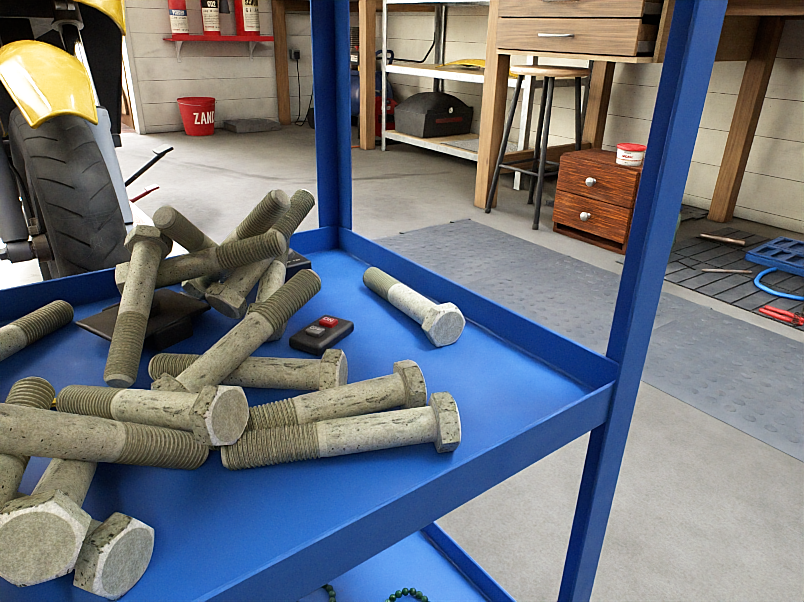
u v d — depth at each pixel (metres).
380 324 0.545
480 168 2.472
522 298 1.676
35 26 0.917
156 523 0.323
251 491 0.347
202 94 4.125
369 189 2.776
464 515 0.931
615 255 2.033
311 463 0.370
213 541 0.313
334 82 0.650
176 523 0.323
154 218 0.487
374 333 0.528
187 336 0.510
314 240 0.704
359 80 3.861
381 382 0.403
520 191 2.808
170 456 0.338
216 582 0.290
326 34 0.625
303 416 0.383
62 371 0.460
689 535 0.905
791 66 2.195
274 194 0.502
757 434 1.132
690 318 1.584
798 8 1.646
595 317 1.575
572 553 0.523
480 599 0.643
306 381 0.422
